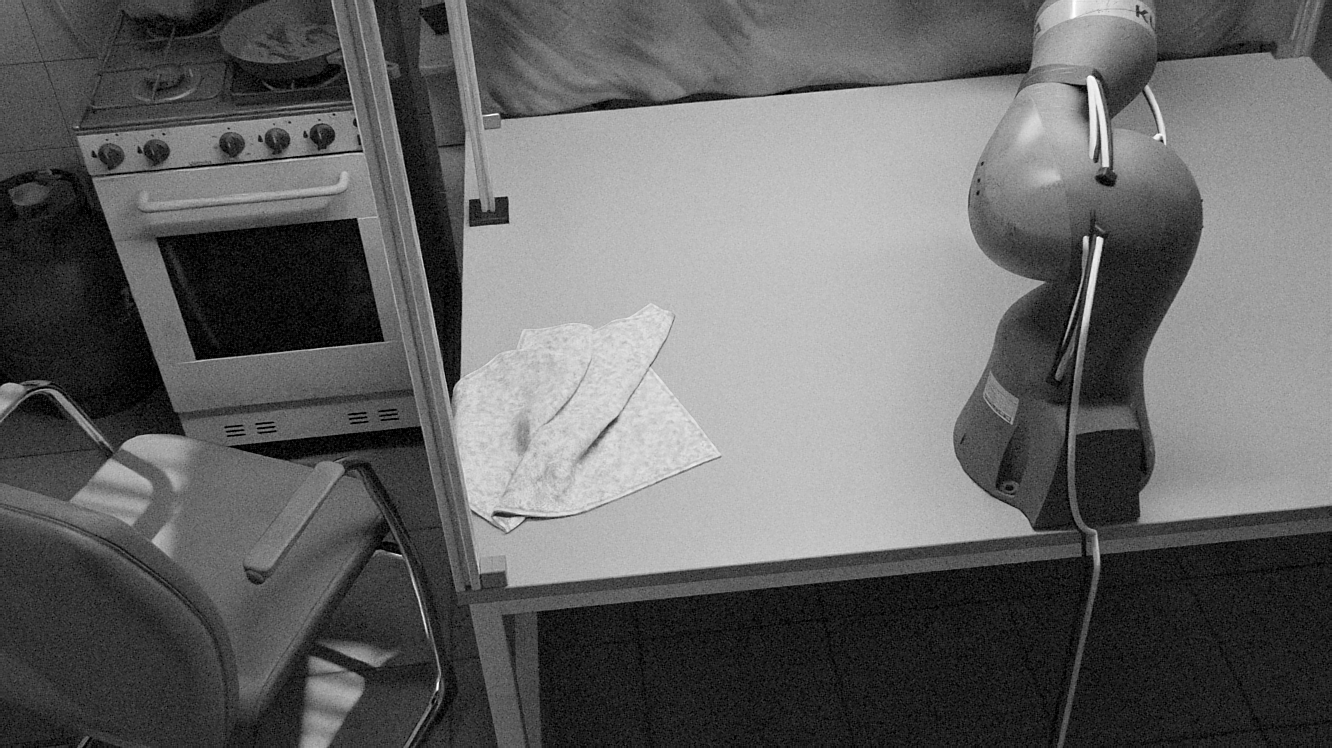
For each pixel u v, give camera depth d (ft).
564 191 7.672
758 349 6.639
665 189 7.642
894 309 6.810
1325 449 5.998
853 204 7.462
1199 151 7.678
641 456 6.135
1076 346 4.970
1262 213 7.241
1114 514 5.723
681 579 5.704
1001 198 5.169
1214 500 5.814
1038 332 5.550
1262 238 7.088
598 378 6.439
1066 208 5.068
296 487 7.588
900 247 7.169
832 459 6.087
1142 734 8.039
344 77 8.413
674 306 6.902
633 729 8.218
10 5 9.587
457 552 5.498
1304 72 8.225
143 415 10.408
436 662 8.217
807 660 8.523
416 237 4.652
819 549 5.716
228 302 10.028
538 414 6.180
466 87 7.029
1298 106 7.962
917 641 8.589
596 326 6.817
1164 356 6.475
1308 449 6.003
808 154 7.829
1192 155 7.653
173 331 9.033
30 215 9.804
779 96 8.293
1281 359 6.424
